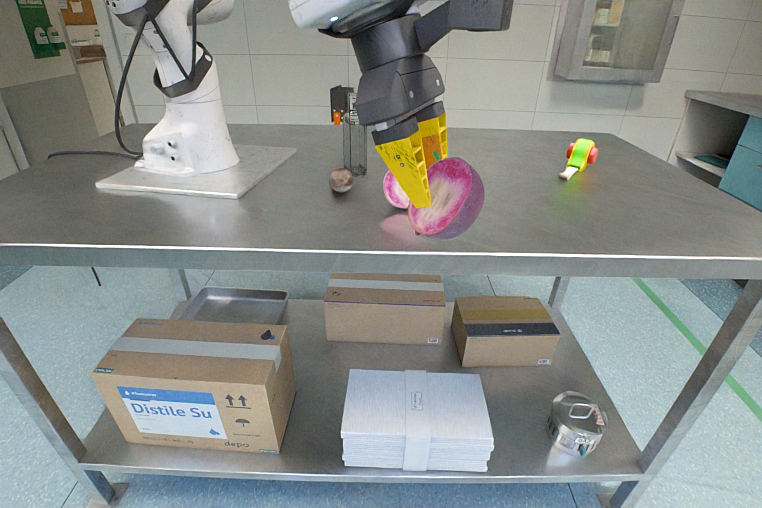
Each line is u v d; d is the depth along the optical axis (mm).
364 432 904
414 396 995
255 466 965
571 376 1237
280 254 572
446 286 2028
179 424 949
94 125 3669
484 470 962
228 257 575
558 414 1001
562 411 1006
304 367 1253
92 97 3663
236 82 2388
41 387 840
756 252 590
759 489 1119
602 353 1627
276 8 2182
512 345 1223
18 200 707
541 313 1292
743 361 1586
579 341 1689
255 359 923
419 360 1289
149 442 999
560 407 1017
